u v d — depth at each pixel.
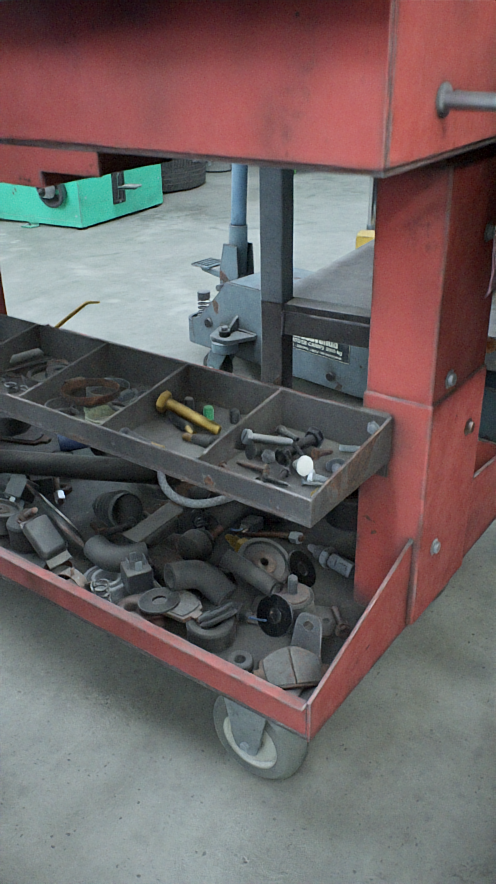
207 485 0.707
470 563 1.150
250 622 0.825
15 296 2.331
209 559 0.930
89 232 3.029
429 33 0.496
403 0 0.461
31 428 1.223
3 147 0.696
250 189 3.735
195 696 0.934
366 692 0.933
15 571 0.889
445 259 0.651
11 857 0.754
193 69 0.549
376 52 0.470
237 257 1.728
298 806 0.799
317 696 0.683
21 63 0.642
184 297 2.286
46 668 0.979
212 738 0.878
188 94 0.559
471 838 0.762
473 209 0.671
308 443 0.749
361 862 0.743
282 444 0.763
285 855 0.751
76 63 0.608
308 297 1.309
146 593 0.833
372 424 0.740
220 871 0.738
